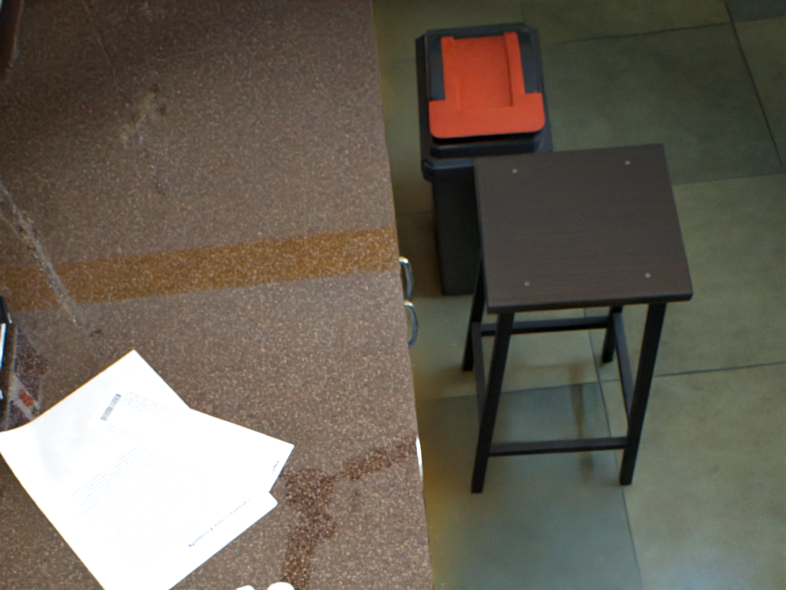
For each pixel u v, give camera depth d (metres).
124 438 1.019
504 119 1.726
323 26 1.275
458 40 1.850
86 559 0.962
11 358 1.078
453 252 2.034
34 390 1.057
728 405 2.018
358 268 1.095
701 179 2.286
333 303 1.077
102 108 1.240
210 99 1.232
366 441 0.997
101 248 1.138
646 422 2.015
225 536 0.961
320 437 1.003
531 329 1.950
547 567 1.892
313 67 1.243
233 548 0.956
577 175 1.501
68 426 1.032
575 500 1.950
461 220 1.932
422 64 1.886
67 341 1.082
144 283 1.110
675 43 2.488
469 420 2.050
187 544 0.961
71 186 1.185
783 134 2.327
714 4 2.539
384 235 1.113
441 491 1.982
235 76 1.247
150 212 1.156
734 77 2.420
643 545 1.897
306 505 0.970
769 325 2.095
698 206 2.252
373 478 0.978
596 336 2.117
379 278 1.087
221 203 1.154
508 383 2.082
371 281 1.086
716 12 2.525
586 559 1.893
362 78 1.227
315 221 1.130
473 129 1.725
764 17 2.504
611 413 2.031
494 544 1.922
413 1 2.634
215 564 0.950
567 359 2.097
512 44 1.809
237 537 0.961
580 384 2.067
